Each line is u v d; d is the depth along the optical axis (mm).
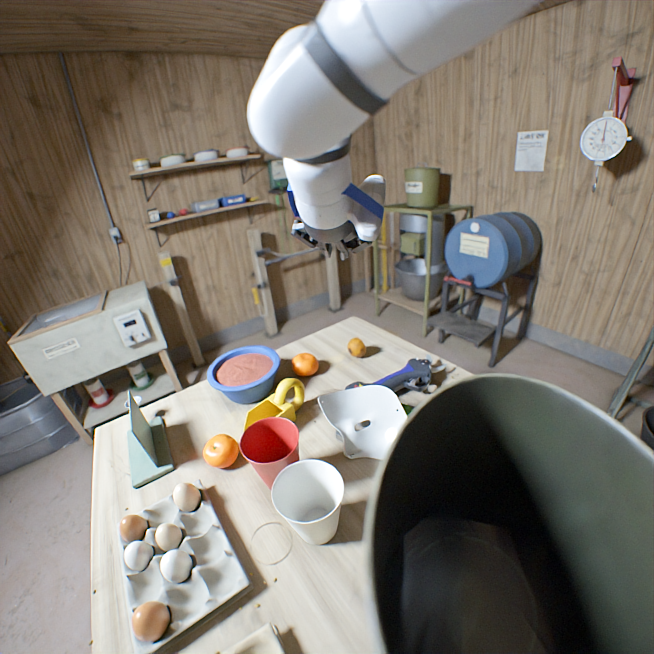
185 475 497
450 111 2018
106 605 298
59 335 1293
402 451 204
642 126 1143
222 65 1730
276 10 1270
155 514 410
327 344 878
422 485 266
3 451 1343
